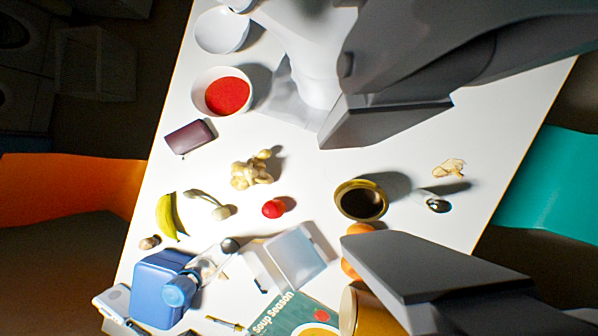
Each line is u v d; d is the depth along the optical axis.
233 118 0.466
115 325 0.586
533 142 0.556
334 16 0.161
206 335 0.512
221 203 0.484
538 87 0.332
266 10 0.134
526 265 0.943
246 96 0.425
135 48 1.400
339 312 0.400
